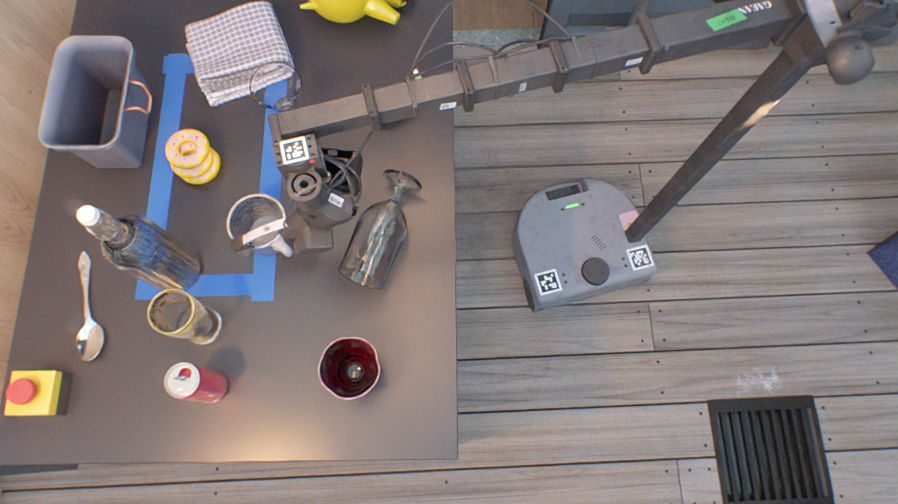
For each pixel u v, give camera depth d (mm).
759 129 2034
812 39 839
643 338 1835
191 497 1697
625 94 2065
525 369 1805
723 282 1886
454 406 1072
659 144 2014
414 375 1086
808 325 1852
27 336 1098
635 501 1707
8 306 1322
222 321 1109
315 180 823
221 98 1215
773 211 1953
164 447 1048
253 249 1071
